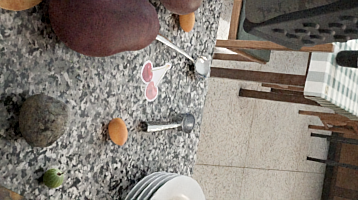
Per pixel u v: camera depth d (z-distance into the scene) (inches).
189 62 32.24
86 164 25.04
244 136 137.58
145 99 28.61
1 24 19.80
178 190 28.90
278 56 151.26
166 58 29.91
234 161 134.06
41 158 22.44
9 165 21.00
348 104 103.23
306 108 181.05
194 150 34.32
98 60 24.79
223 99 123.73
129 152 27.96
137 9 22.09
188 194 29.98
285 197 173.75
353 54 88.56
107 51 21.68
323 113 168.77
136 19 21.92
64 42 21.30
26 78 21.15
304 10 3.75
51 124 20.47
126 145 27.64
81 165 24.73
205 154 119.36
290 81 91.60
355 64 88.52
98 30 20.92
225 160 129.23
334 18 3.64
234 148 133.01
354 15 3.51
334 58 90.02
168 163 31.64
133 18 21.81
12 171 21.18
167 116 30.83
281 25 4.01
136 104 27.94
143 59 27.95
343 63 89.61
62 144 23.43
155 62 28.98
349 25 3.73
